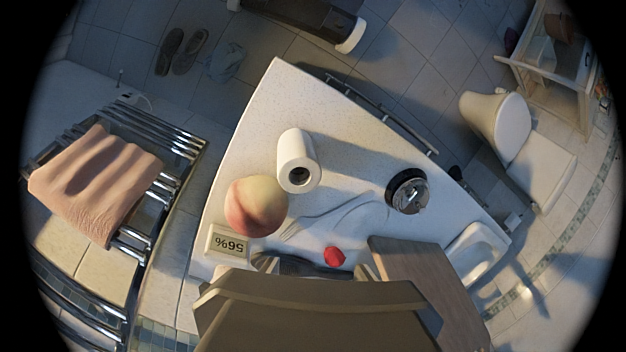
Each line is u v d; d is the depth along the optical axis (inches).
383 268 13.30
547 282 25.01
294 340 2.20
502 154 36.61
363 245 16.51
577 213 22.98
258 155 10.97
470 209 17.19
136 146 16.76
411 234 17.03
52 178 7.14
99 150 12.60
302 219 13.78
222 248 11.52
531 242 33.38
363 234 15.75
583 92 15.64
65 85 15.85
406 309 2.94
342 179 12.69
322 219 14.16
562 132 30.29
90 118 15.09
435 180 14.13
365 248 16.79
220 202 12.13
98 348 4.07
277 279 3.63
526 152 36.77
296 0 25.21
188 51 31.25
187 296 14.12
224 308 2.61
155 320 10.49
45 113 10.39
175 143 23.11
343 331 2.46
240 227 9.54
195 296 14.63
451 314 11.23
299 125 10.49
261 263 14.49
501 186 46.91
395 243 16.16
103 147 13.19
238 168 11.16
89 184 10.45
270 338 2.17
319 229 14.64
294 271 14.75
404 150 12.30
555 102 32.51
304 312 2.86
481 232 18.59
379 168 12.71
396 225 15.92
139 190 14.09
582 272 16.94
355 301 3.12
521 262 33.95
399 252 15.36
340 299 3.17
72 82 17.74
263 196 9.63
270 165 11.41
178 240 17.79
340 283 3.73
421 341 2.12
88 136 12.38
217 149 34.22
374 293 3.39
